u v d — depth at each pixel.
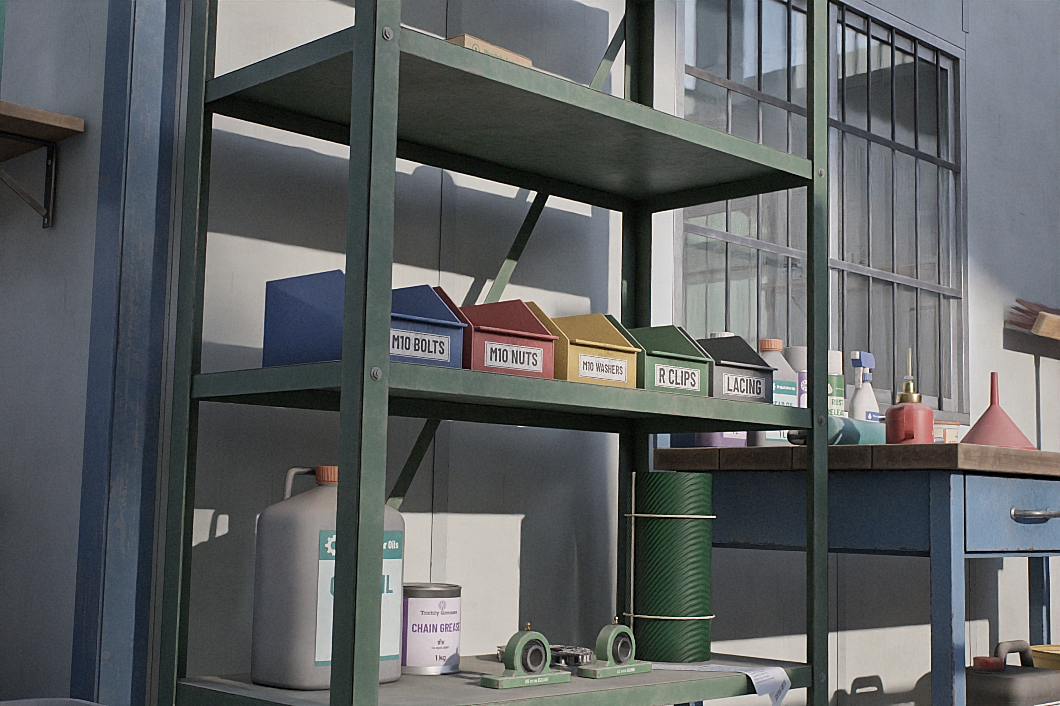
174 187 2.014
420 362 1.750
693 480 2.242
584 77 2.646
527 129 2.128
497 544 2.415
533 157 2.297
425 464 2.312
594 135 2.153
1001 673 2.829
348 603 1.582
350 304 1.631
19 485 2.111
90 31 2.079
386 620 1.866
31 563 2.059
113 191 1.972
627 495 2.288
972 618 3.545
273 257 2.127
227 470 2.047
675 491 2.232
